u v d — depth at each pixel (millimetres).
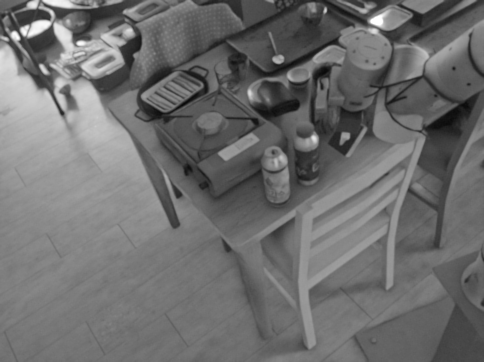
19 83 3208
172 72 1849
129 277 2188
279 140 1485
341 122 1328
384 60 1115
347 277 2070
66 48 3406
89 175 2612
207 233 2291
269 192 1381
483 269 1220
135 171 2594
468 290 1306
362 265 2097
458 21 1872
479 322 1266
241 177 1471
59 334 2052
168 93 1766
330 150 1538
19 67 3324
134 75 1867
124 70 3048
